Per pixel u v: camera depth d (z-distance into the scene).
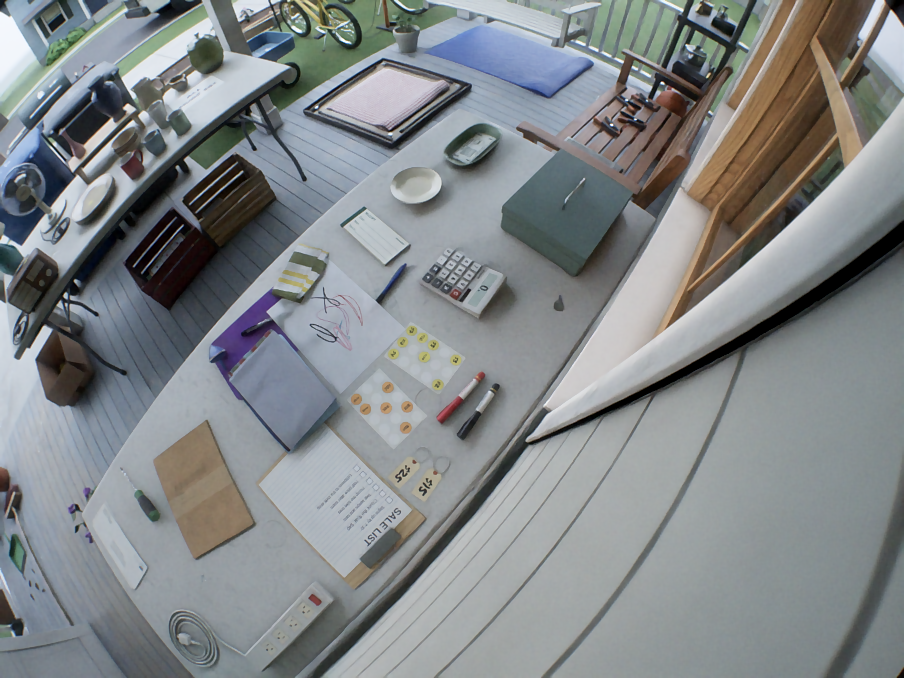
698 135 2.156
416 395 0.803
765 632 0.051
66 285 1.026
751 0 0.840
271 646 0.582
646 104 1.598
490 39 2.559
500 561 0.323
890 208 0.057
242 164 1.865
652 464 0.193
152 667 1.057
